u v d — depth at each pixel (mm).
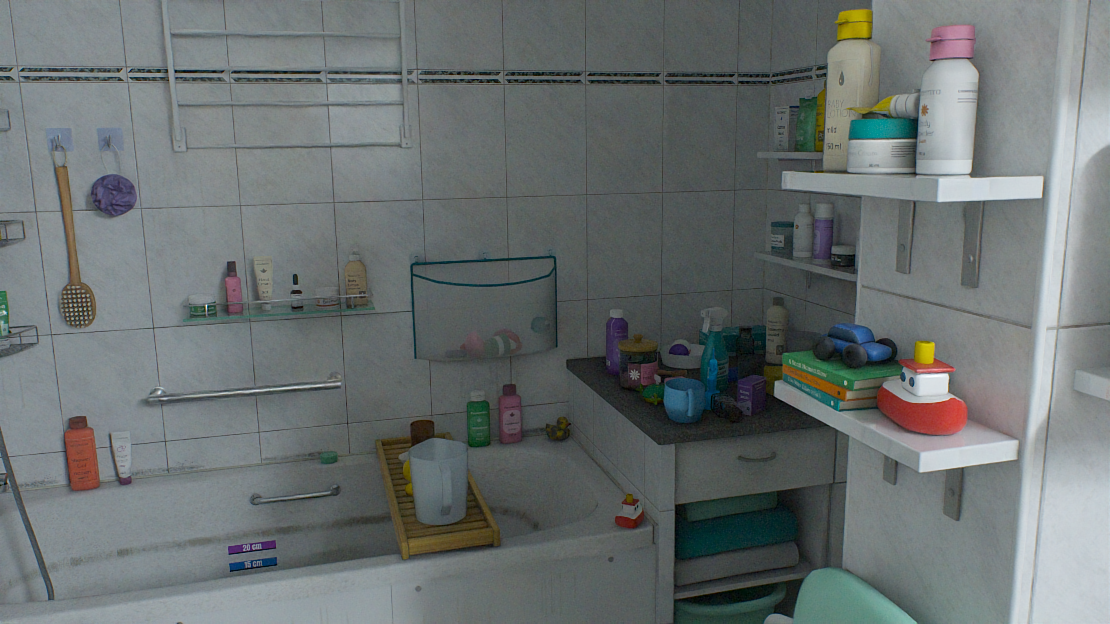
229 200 2377
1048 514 740
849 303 2430
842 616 897
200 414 2457
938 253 807
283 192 2412
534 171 2599
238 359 2459
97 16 2212
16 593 2224
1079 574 763
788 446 2158
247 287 2432
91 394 2368
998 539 758
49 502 2289
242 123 2352
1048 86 677
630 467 2244
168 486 2398
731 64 2712
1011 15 707
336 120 2417
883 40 862
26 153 2223
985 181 670
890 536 904
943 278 803
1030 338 710
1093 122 679
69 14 2194
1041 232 692
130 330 2367
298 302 2397
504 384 2694
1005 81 717
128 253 2331
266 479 2469
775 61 2722
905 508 877
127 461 2381
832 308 2513
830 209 2360
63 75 2214
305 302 2482
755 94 2753
